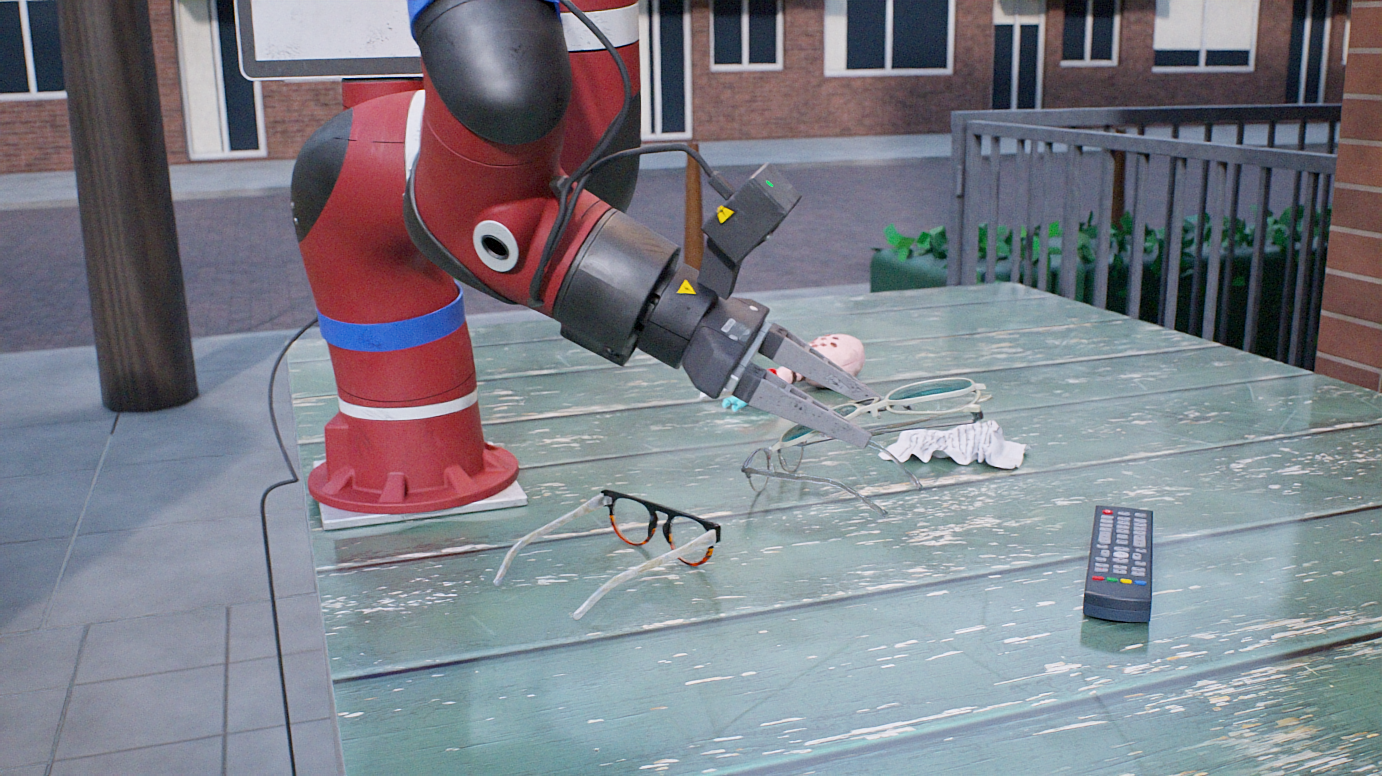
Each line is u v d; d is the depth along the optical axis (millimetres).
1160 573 1041
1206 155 2286
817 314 2089
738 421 1492
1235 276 3661
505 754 787
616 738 804
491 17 696
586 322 805
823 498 1232
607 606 998
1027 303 2156
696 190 5911
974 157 3057
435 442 1206
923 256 3638
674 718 827
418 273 1165
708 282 803
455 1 697
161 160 4329
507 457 1307
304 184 1089
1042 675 875
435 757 784
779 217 759
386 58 1143
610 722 823
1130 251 3364
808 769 765
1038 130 2780
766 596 1012
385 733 812
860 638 937
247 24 1137
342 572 1069
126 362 4369
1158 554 1080
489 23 695
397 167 1050
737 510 1203
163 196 4345
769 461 1345
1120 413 1500
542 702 850
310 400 1611
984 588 1019
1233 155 2221
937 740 795
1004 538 1123
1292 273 3730
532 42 702
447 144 728
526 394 1624
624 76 730
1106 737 793
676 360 809
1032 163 3188
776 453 1371
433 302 1188
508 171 737
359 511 1181
